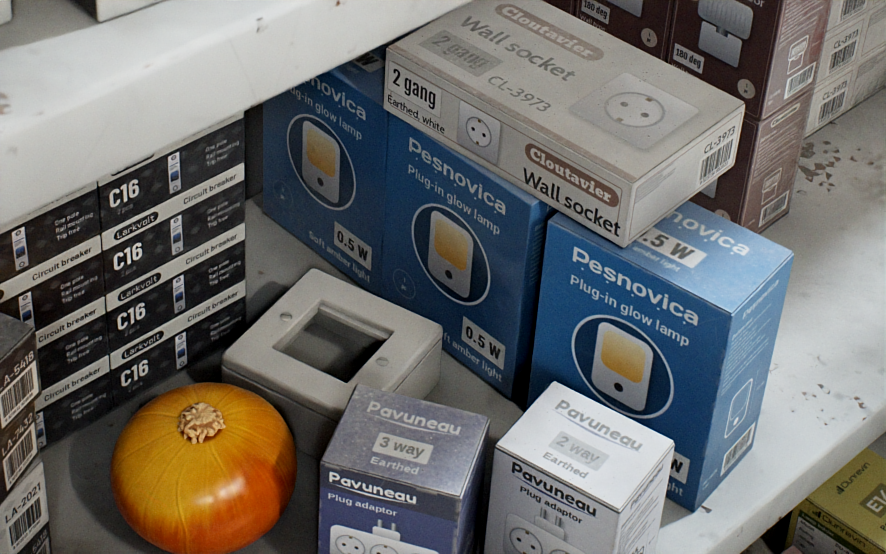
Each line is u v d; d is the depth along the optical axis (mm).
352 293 963
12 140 432
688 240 866
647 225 866
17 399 765
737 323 833
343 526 814
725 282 841
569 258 877
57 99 440
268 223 1074
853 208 1109
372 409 823
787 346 1003
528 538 824
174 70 460
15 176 438
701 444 873
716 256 857
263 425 854
